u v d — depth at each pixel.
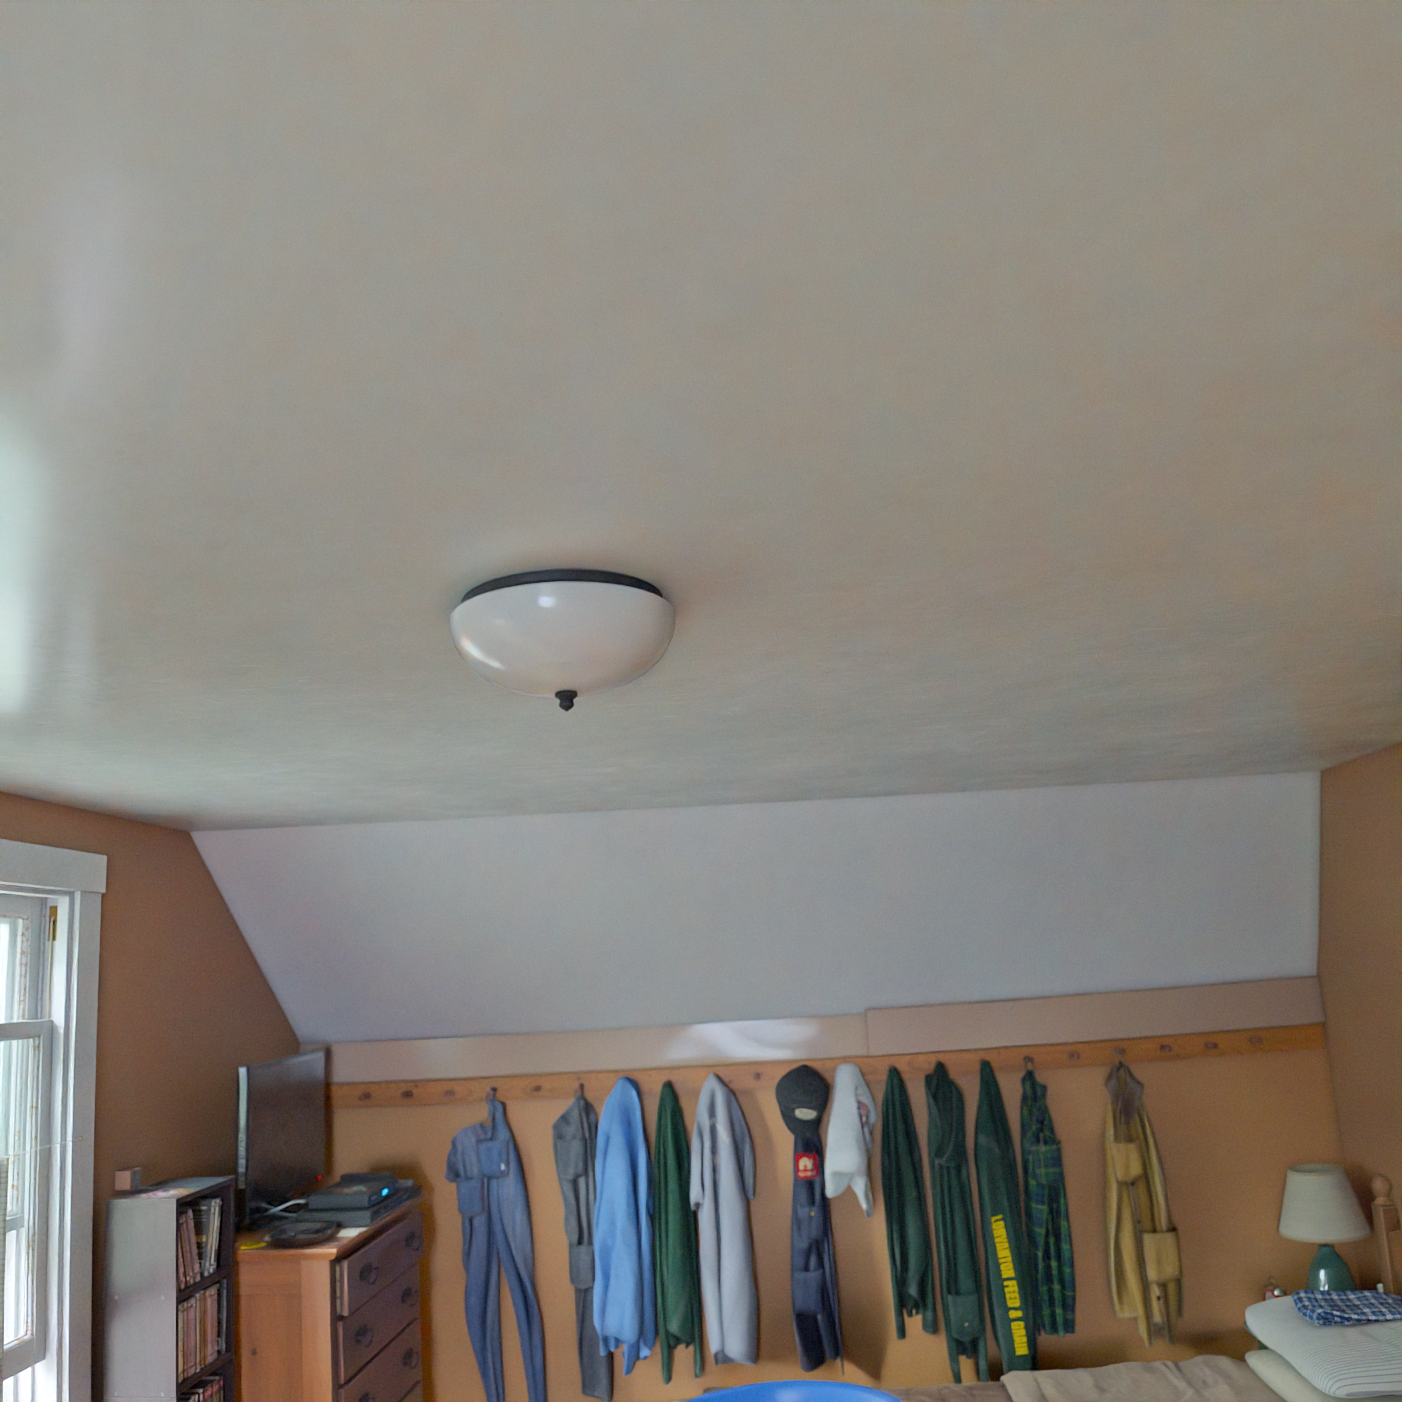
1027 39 0.608
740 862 3.707
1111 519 1.341
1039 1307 3.629
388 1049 4.096
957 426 1.076
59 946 2.821
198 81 0.598
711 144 0.678
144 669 1.703
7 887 2.614
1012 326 0.904
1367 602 1.760
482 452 1.068
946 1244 3.669
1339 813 3.650
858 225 0.765
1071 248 0.803
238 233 0.728
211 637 1.570
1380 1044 3.468
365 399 0.955
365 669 1.784
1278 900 3.840
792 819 3.652
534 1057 4.052
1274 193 0.749
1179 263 0.827
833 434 1.078
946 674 2.062
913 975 3.928
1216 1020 3.868
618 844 3.645
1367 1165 3.587
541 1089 4.020
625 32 0.589
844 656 1.891
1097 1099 3.873
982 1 0.581
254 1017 3.793
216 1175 3.441
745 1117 3.960
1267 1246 3.722
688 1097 3.990
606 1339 3.729
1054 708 2.429
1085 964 3.903
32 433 0.966
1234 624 1.843
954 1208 3.685
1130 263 0.824
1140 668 2.111
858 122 0.667
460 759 2.573
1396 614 1.842
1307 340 0.946
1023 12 0.589
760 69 0.621
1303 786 3.769
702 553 1.373
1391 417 1.103
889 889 3.786
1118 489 1.251
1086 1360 3.695
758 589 1.520
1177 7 0.588
